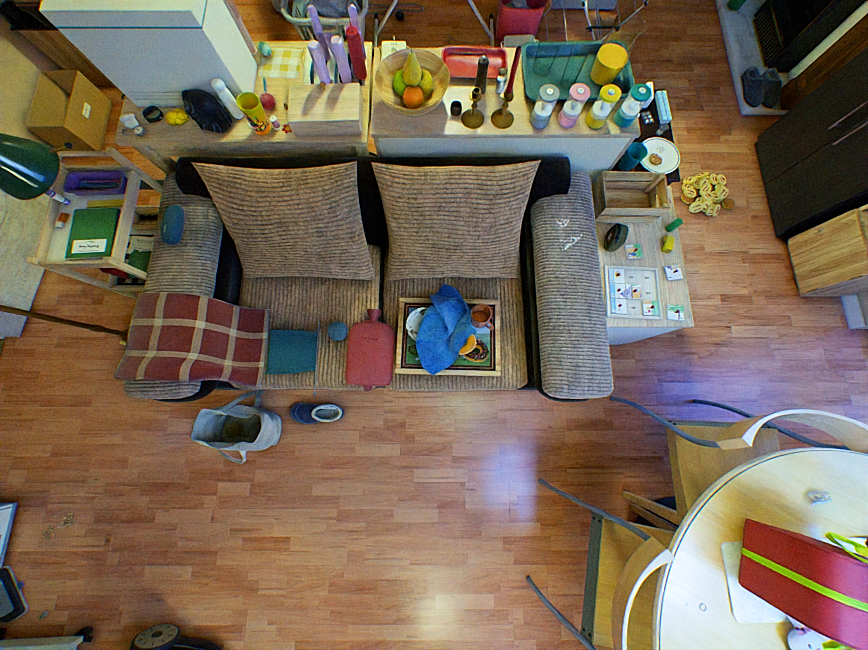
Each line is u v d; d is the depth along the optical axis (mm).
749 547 960
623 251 1489
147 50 1140
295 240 1293
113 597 1639
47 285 1976
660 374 1872
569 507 1728
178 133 1334
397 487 1747
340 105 1277
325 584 1653
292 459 1775
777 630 972
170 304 1245
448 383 1420
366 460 1774
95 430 1804
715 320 1938
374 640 1604
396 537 1697
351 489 1744
